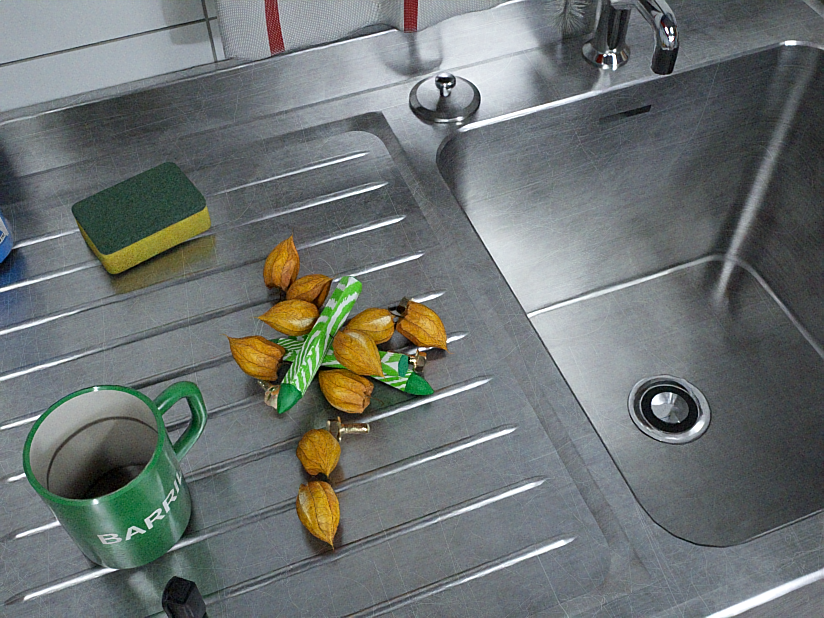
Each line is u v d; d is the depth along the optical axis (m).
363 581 0.586
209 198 0.806
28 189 0.807
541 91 0.884
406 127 0.853
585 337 1.077
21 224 0.789
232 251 0.766
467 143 0.866
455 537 0.605
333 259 0.760
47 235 0.777
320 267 0.754
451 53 0.892
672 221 1.074
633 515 0.606
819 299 1.042
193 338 0.710
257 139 0.845
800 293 1.070
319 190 0.811
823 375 1.039
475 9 0.770
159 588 0.585
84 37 0.761
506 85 0.890
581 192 0.978
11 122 0.774
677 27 0.800
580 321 1.092
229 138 0.846
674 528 0.925
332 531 0.588
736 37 0.934
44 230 0.784
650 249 1.098
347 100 0.878
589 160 0.946
